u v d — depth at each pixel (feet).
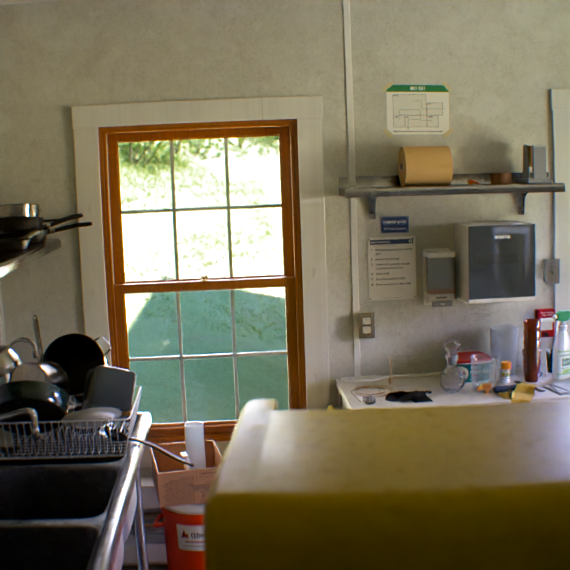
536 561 4.094
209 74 11.948
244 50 11.943
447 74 12.203
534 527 4.080
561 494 4.148
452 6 12.082
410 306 12.591
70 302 12.200
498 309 12.703
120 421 10.143
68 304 12.201
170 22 11.811
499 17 12.153
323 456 4.862
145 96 11.918
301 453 4.932
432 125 12.278
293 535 4.146
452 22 12.112
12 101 11.774
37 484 8.586
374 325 12.434
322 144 12.196
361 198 12.336
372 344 12.619
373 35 12.052
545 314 12.629
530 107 12.357
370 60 12.095
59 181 11.972
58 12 11.665
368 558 4.134
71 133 11.900
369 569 4.140
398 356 12.672
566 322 12.761
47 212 12.013
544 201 12.551
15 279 12.096
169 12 11.792
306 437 5.246
